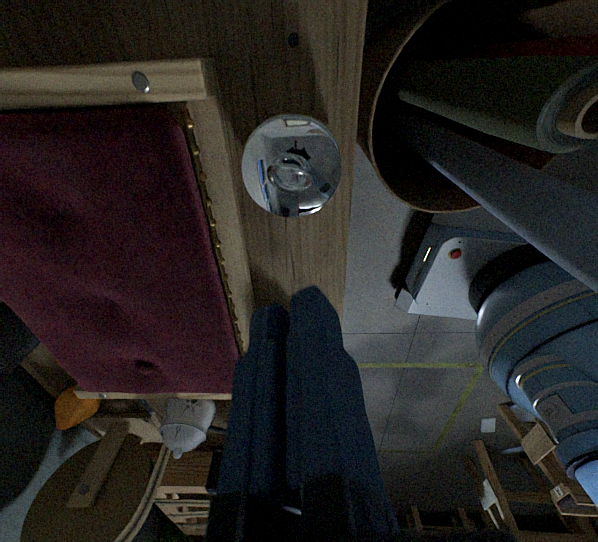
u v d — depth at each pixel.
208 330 0.375
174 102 0.263
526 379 0.746
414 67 0.577
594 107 0.270
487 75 0.345
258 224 0.355
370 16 0.827
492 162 0.464
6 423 0.549
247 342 0.462
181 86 0.229
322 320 0.110
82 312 0.362
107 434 0.628
